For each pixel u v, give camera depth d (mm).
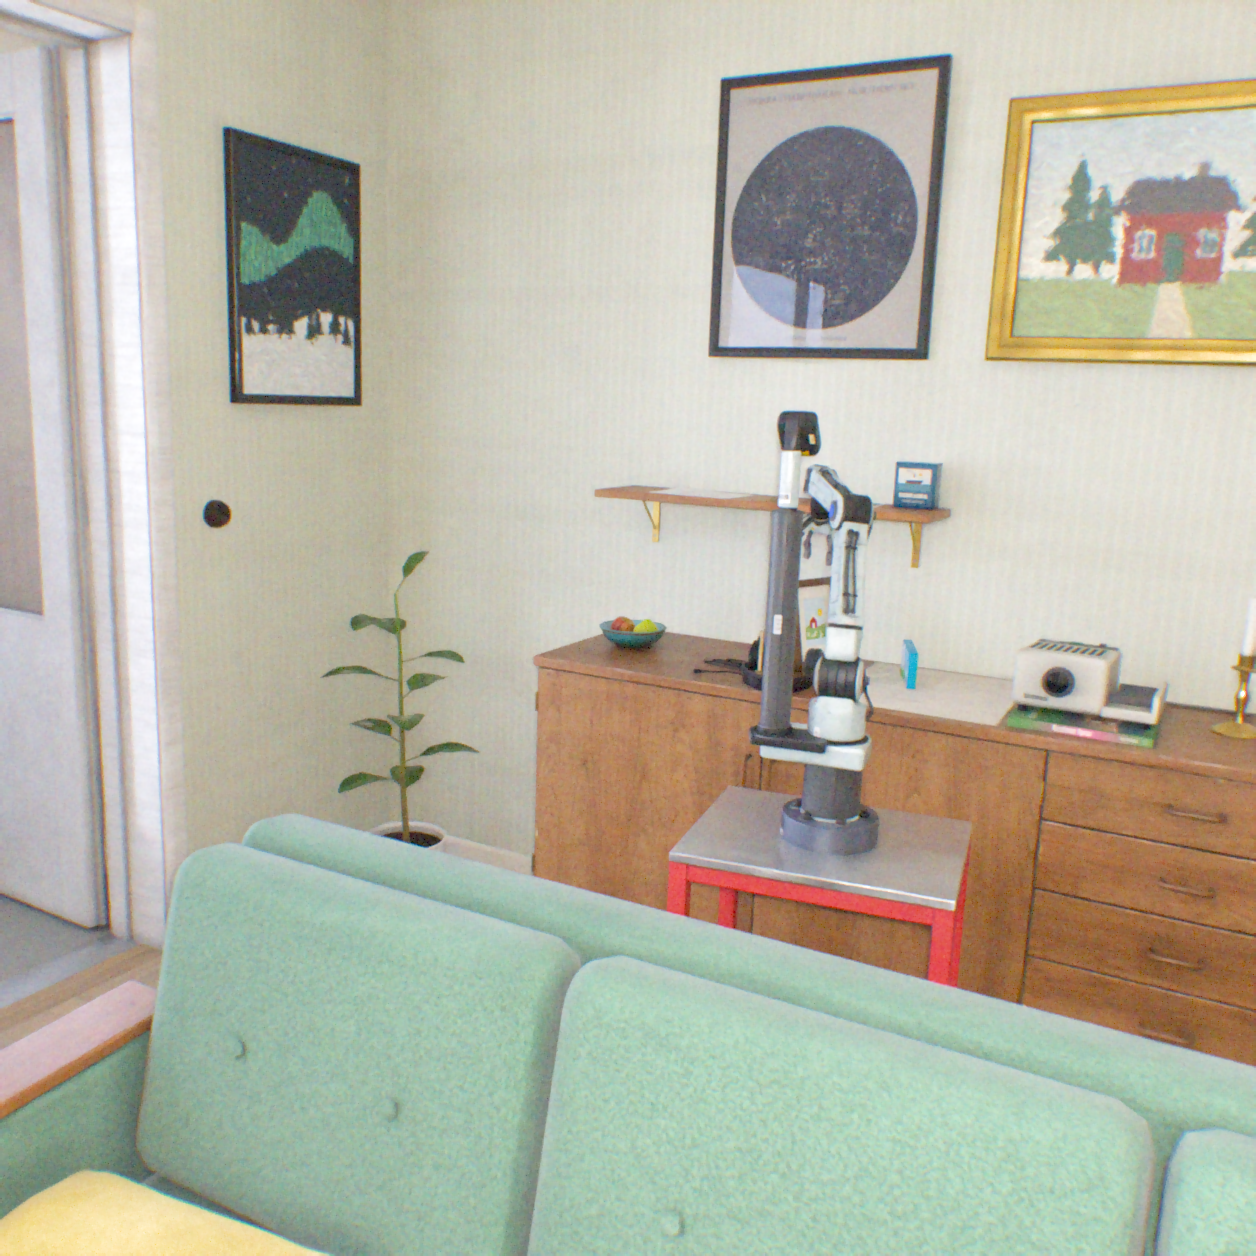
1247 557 2306
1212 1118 956
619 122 2808
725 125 2659
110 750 2768
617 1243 1067
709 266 2753
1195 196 2237
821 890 1876
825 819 1999
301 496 3013
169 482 2626
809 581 2559
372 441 3229
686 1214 1039
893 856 1974
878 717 2242
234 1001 1302
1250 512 2292
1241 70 2189
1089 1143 902
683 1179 1043
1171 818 2023
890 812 2188
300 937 1265
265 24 2725
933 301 2520
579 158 2873
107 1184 1219
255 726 2968
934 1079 968
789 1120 1002
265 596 2944
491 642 3224
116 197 2497
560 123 2884
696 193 2742
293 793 3121
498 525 3154
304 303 2918
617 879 2598
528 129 2929
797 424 1901
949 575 2593
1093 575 2448
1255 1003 2003
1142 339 2309
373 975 1217
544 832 2675
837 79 2530
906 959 2298
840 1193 978
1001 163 2413
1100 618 2454
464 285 3090
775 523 1933
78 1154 1323
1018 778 2139
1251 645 2128
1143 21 2253
